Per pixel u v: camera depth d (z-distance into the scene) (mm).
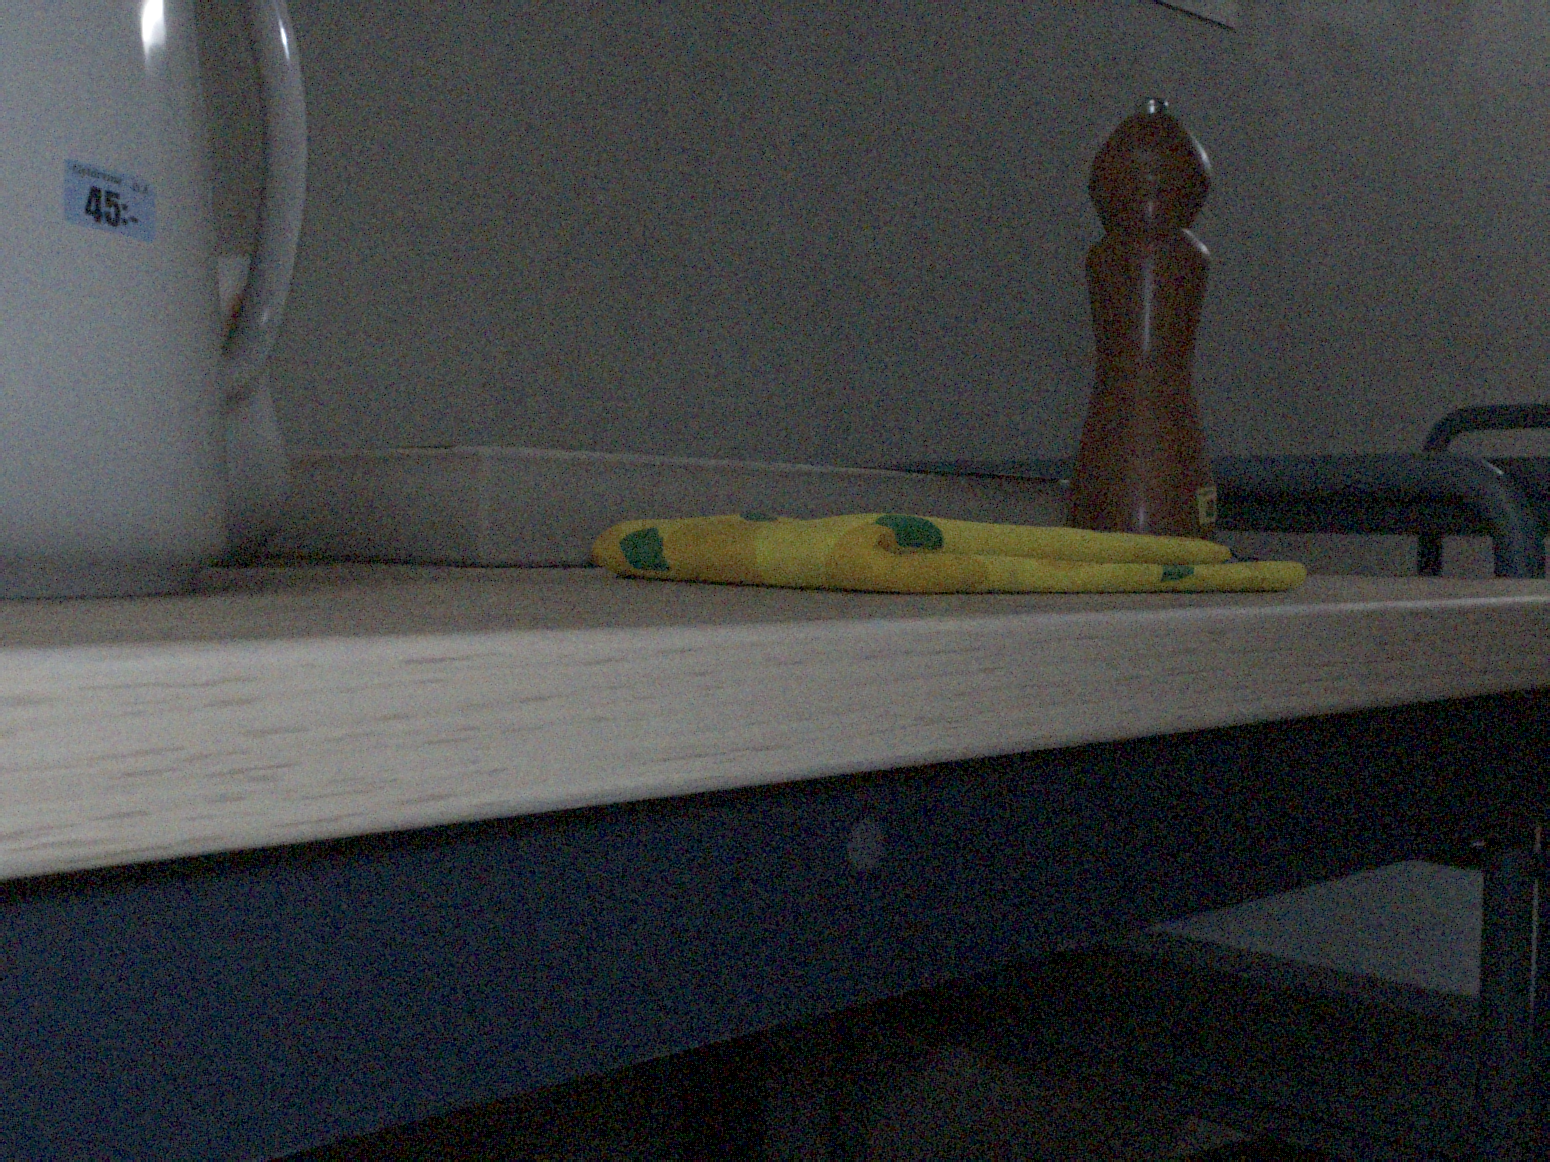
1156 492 625
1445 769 590
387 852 300
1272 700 433
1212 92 1584
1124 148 632
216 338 386
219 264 565
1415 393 1890
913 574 451
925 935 402
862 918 386
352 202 973
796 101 1213
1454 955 1327
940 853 404
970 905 413
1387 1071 1034
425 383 1011
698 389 1160
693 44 1145
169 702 232
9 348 332
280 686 243
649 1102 1155
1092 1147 1518
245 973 282
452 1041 311
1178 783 474
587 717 281
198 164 378
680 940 348
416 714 259
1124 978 1239
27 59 335
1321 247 1734
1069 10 1429
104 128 347
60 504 338
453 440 1026
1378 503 913
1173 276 628
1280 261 1680
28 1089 258
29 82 335
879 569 446
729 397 1180
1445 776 590
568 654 278
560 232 1075
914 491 818
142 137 356
